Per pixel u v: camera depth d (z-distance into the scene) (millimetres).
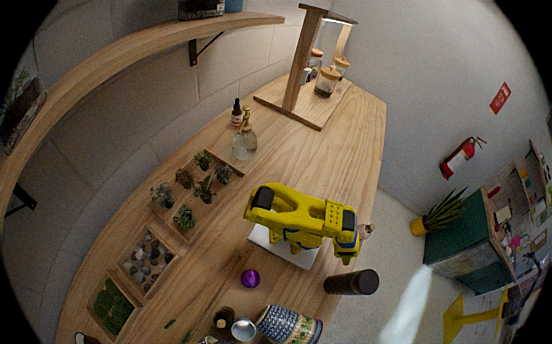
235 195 463
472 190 1036
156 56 267
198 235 376
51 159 136
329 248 429
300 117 653
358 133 709
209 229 403
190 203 422
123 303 235
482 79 460
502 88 335
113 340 166
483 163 818
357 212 500
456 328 871
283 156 560
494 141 633
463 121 791
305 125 663
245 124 439
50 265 136
